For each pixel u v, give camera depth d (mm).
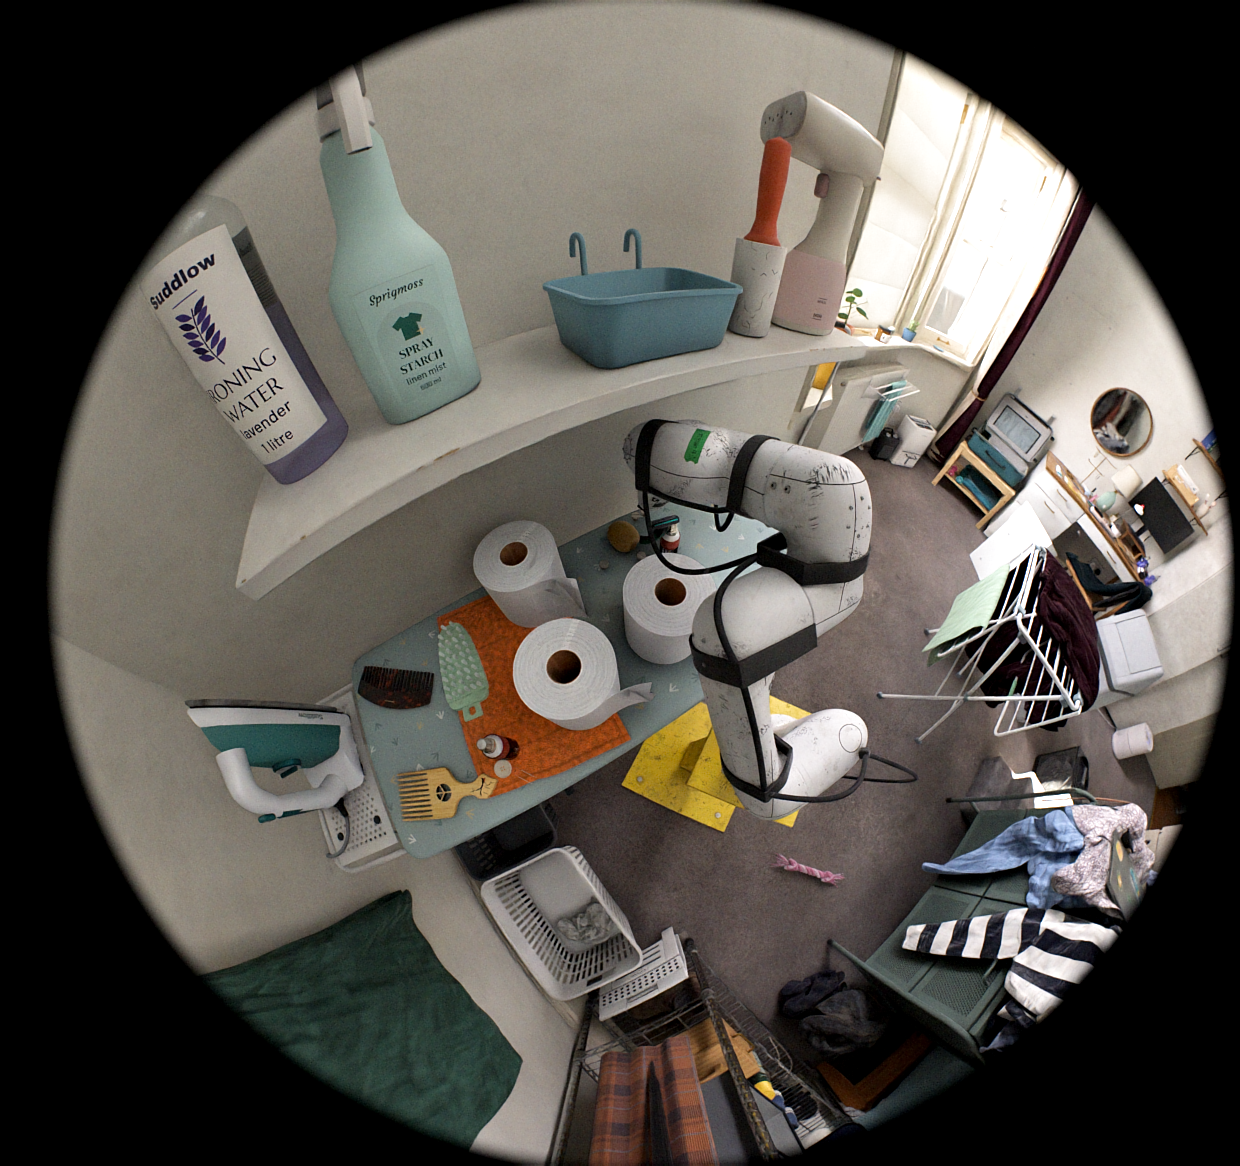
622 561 567
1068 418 1103
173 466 132
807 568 238
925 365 1576
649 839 1007
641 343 227
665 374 238
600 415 236
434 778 373
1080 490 1094
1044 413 1258
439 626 493
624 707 441
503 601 425
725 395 559
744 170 224
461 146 118
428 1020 220
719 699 257
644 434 335
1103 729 973
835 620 262
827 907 830
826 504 216
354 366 219
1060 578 669
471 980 425
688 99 135
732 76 112
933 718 1192
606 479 567
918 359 1553
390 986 228
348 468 186
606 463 537
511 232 206
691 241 293
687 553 578
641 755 1155
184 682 241
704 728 1208
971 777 1023
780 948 760
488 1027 280
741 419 642
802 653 246
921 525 1808
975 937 361
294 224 93
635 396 239
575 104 119
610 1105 178
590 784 1105
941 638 950
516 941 639
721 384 531
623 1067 284
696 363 252
